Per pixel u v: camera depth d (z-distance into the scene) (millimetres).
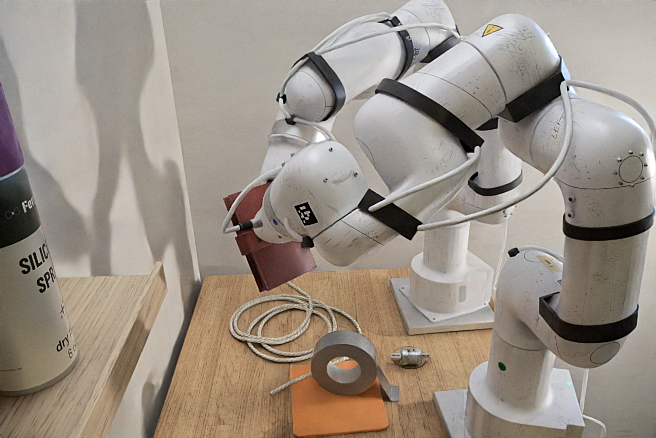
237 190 1124
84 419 303
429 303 999
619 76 1048
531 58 487
